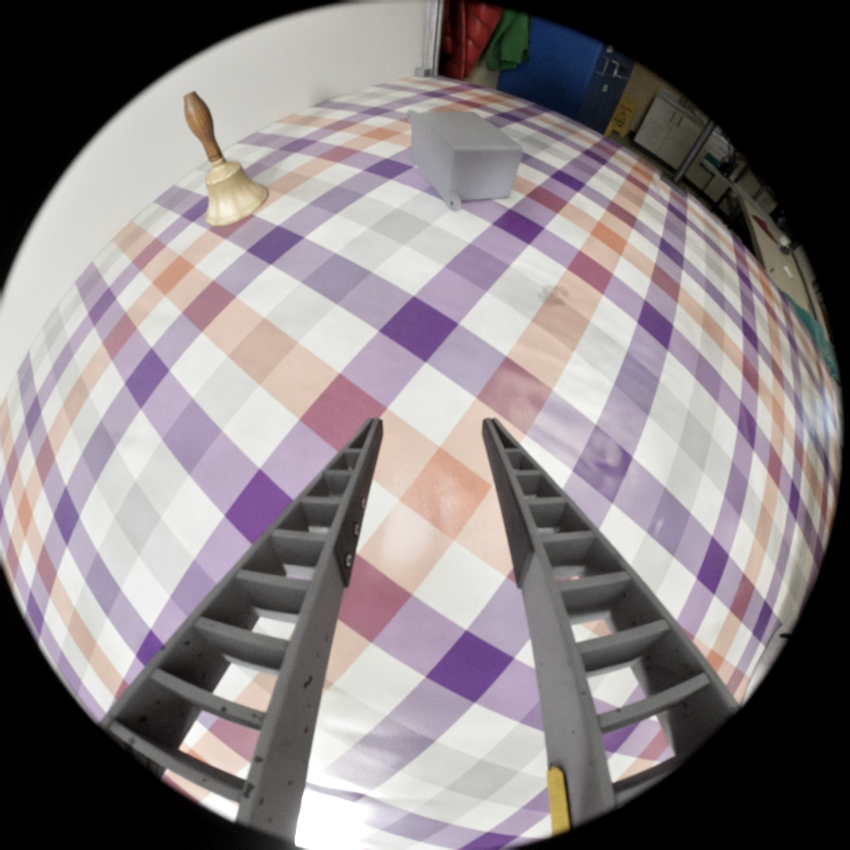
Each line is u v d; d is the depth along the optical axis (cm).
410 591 18.2
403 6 23.4
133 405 20.7
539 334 23.4
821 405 25.0
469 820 12.0
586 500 20.0
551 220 27.7
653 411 22.1
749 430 22.2
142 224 27.7
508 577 18.5
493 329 23.3
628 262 26.9
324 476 7.8
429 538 19.1
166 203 28.7
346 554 5.9
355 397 21.4
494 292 24.3
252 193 25.8
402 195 27.7
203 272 24.5
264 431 20.6
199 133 16.4
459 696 16.2
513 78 89.0
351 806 12.4
